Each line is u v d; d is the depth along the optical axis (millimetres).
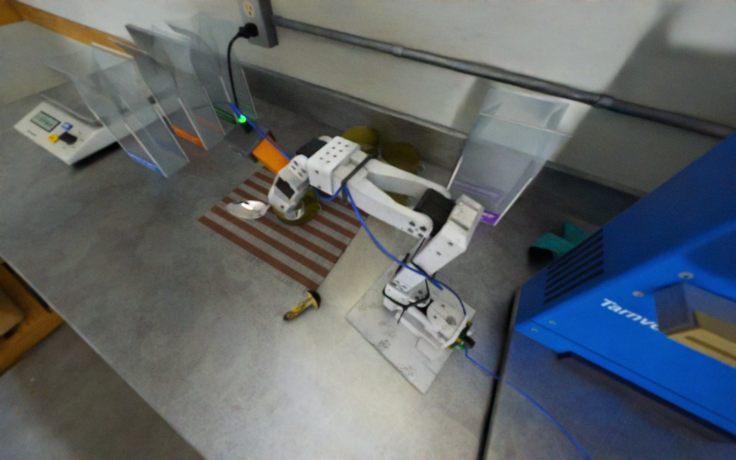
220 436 326
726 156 193
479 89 505
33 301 1174
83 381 1096
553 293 331
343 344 395
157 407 342
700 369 263
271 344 392
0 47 1346
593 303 276
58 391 1073
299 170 262
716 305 199
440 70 517
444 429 336
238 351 385
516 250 507
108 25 1023
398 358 372
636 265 227
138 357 377
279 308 426
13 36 1366
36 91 1511
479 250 505
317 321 415
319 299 411
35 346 1172
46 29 1350
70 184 582
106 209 541
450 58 486
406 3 469
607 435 320
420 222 210
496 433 318
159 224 522
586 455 305
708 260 191
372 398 355
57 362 1136
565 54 408
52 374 1108
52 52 1502
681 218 205
